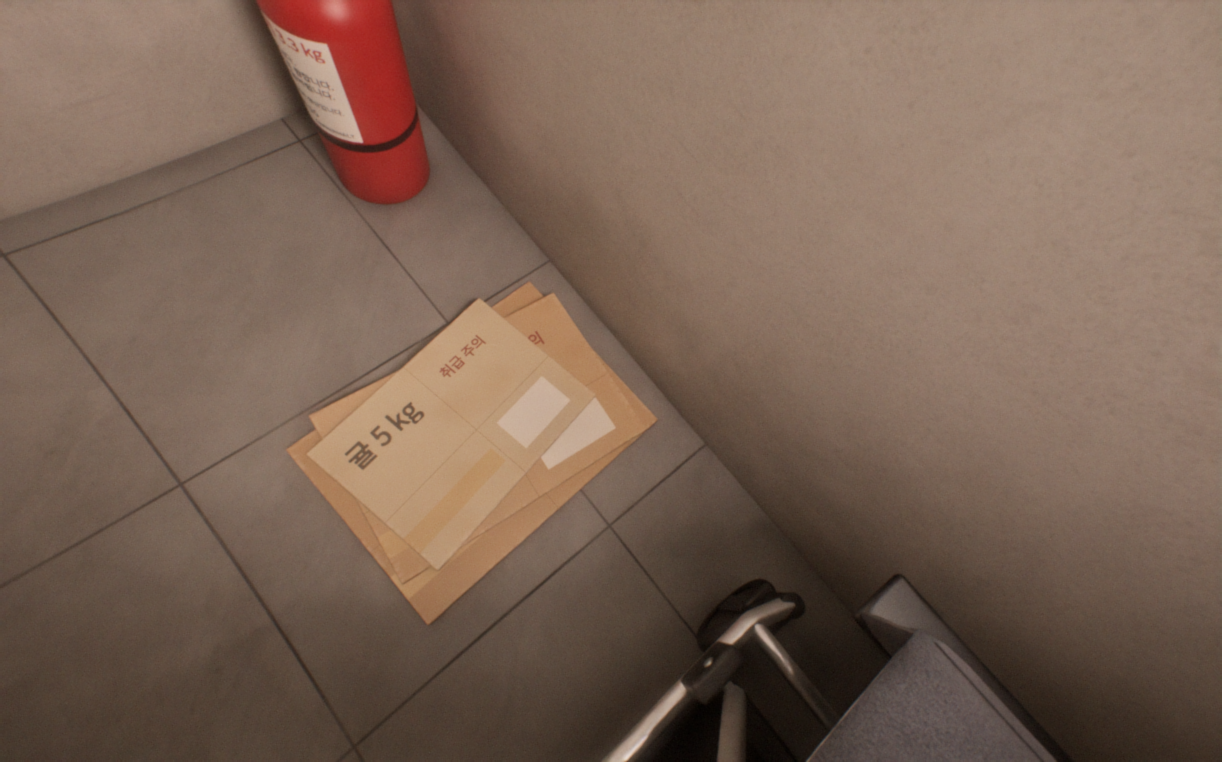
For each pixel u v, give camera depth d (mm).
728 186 535
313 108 802
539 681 773
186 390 827
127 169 908
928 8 335
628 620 814
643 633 811
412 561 782
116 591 741
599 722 768
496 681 765
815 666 832
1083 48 298
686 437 915
